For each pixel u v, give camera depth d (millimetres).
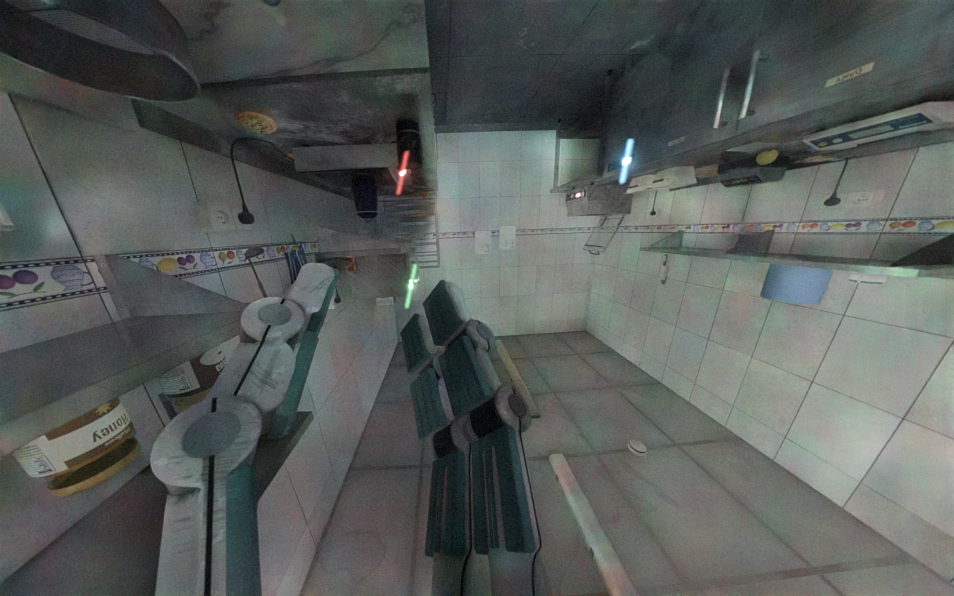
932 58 518
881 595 783
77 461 251
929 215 814
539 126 2473
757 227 1322
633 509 1115
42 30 284
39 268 345
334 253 1184
